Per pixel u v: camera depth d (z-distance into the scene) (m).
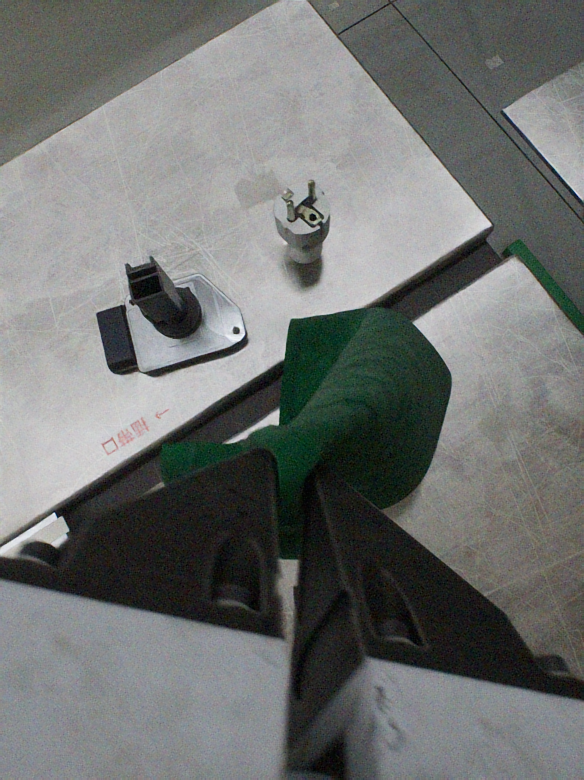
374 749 0.055
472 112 1.226
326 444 0.121
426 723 0.059
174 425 0.351
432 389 0.275
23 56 1.353
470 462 0.332
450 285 0.375
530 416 0.335
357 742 0.060
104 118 0.404
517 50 1.251
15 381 0.365
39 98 1.322
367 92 0.392
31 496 0.348
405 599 0.081
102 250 0.381
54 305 0.375
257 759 0.050
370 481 0.226
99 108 0.406
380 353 0.194
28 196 0.395
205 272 0.371
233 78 0.403
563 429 0.332
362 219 0.371
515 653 0.076
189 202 0.384
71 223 0.387
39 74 1.337
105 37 1.346
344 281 0.363
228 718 0.053
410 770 0.054
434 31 1.278
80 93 1.316
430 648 0.071
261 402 0.368
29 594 0.056
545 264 1.138
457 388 0.342
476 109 1.227
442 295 0.374
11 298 0.378
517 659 0.074
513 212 1.168
